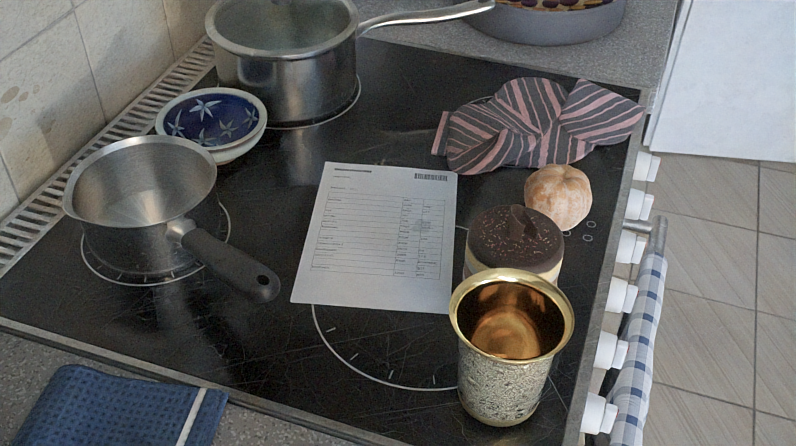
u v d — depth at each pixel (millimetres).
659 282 967
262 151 898
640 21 1139
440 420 639
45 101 834
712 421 1714
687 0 2109
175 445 615
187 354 685
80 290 738
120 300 729
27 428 614
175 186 838
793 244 2126
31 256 770
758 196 2276
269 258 772
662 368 1816
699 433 1691
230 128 902
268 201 835
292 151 899
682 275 2035
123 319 713
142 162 813
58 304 725
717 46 2158
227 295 736
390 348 692
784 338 1887
